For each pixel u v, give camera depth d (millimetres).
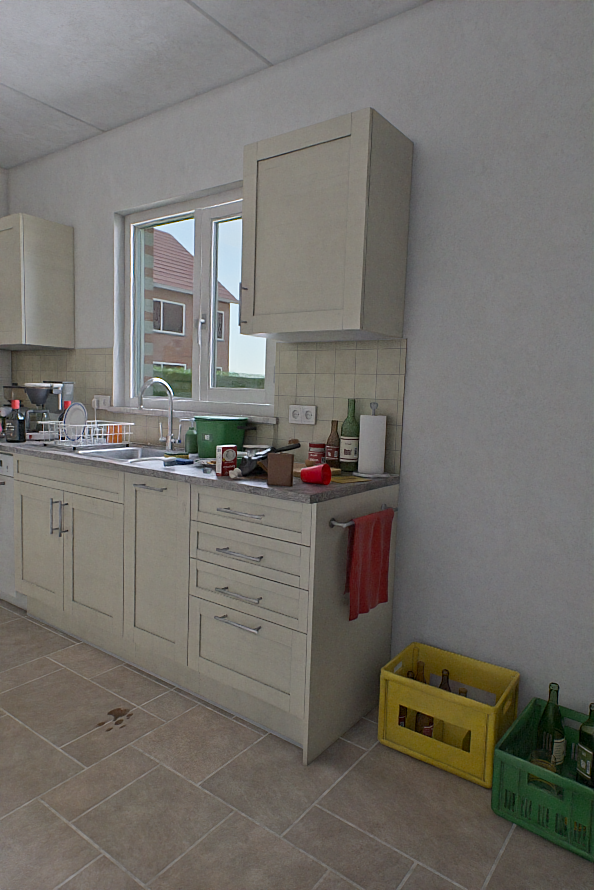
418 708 1943
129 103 2910
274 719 2064
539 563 1983
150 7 2183
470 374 2086
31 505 2868
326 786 1808
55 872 1468
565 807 1591
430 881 1476
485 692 2125
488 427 2058
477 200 2036
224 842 1575
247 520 2009
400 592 2308
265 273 2213
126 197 3174
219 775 1842
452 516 2159
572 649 1937
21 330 3282
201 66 2556
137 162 3101
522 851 1585
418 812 1712
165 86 2734
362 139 1923
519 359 1982
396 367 2251
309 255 2087
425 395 2194
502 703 1840
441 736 1993
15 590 3011
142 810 1683
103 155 3270
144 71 2615
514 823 1683
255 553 1996
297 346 2531
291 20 2225
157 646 2332
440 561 2198
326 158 2020
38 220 3303
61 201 3540
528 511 1994
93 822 1634
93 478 2542
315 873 1486
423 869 1512
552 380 1923
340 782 1829
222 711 2204
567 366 1893
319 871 1492
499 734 1869
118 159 3194
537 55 1897
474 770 1846
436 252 2136
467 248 2067
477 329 2062
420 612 2261
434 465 2189
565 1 1842
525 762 1645
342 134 1968
